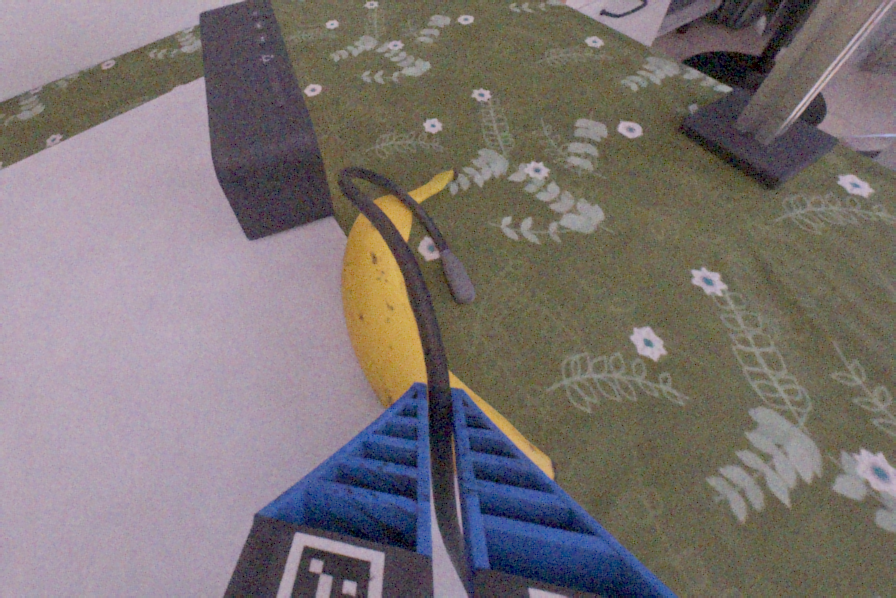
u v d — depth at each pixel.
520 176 0.312
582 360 0.228
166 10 0.508
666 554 0.176
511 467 0.109
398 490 0.105
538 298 0.252
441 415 0.134
